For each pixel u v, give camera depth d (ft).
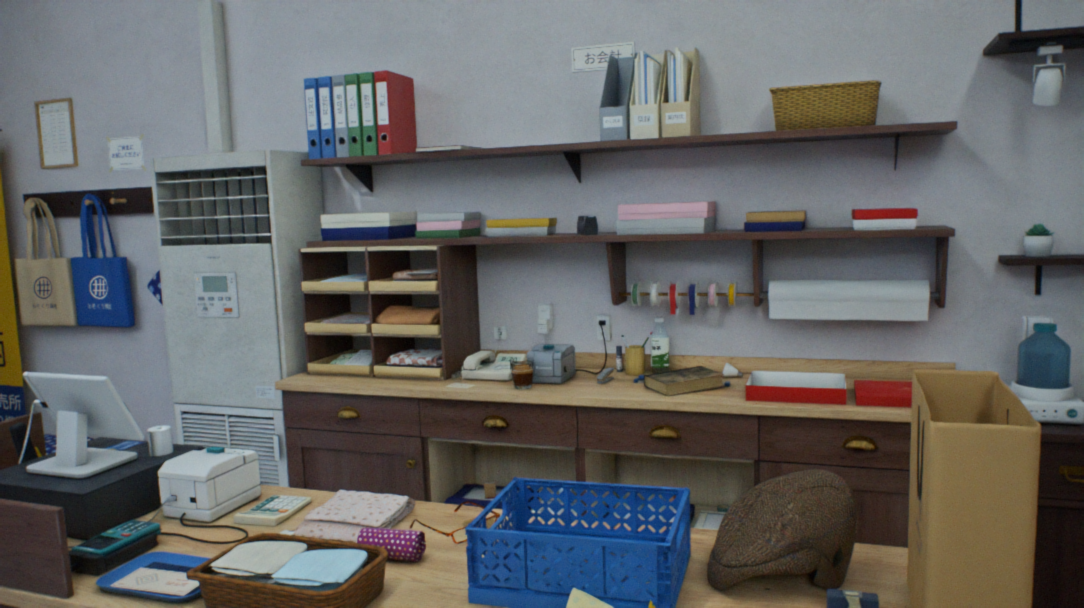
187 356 11.244
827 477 4.642
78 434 5.879
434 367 10.297
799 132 8.561
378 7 10.919
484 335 11.025
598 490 5.031
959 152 8.839
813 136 8.525
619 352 10.183
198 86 12.059
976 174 8.812
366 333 10.411
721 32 9.504
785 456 8.444
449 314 10.182
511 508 5.056
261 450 11.184
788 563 4.251
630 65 9.848
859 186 9.225
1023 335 8.337
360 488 10.289
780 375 9.139
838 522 4.400
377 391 9.890
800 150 9.385
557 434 9.265
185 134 12.251
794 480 4.624
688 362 10.091
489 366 10.272
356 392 9.993
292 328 10.886
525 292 10.747
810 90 8.557
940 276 8.606
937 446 3.344
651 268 10.146
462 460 10.811
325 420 10.300
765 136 8.680
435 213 10.331
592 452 9.527
